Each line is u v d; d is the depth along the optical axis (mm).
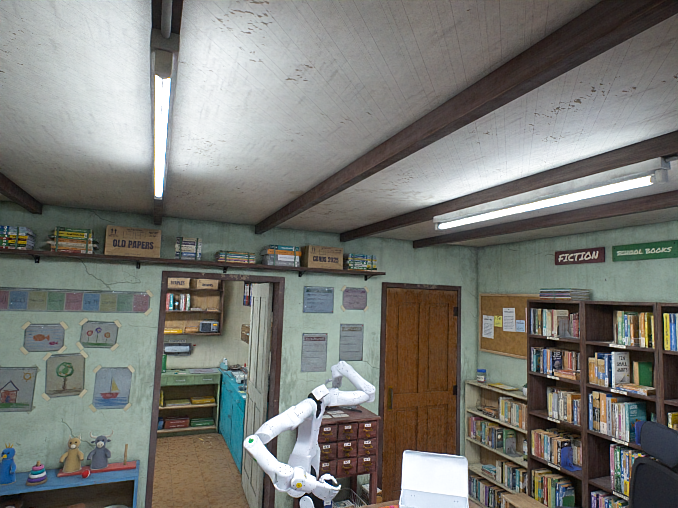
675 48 920
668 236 2744
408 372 3949
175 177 2108
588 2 790
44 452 2828
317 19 866
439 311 4132
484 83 1060
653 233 2828
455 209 2322
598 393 2812
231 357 6393
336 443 3211
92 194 2556
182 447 5252
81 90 1215
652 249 2814
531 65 925
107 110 1344
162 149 1259
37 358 2850
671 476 2183
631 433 2626
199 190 2360
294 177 2032
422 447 3945
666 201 2050
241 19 875
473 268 4336
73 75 1130
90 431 2939
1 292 2797
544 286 3591
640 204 2161
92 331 2983
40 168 2033
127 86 1181
